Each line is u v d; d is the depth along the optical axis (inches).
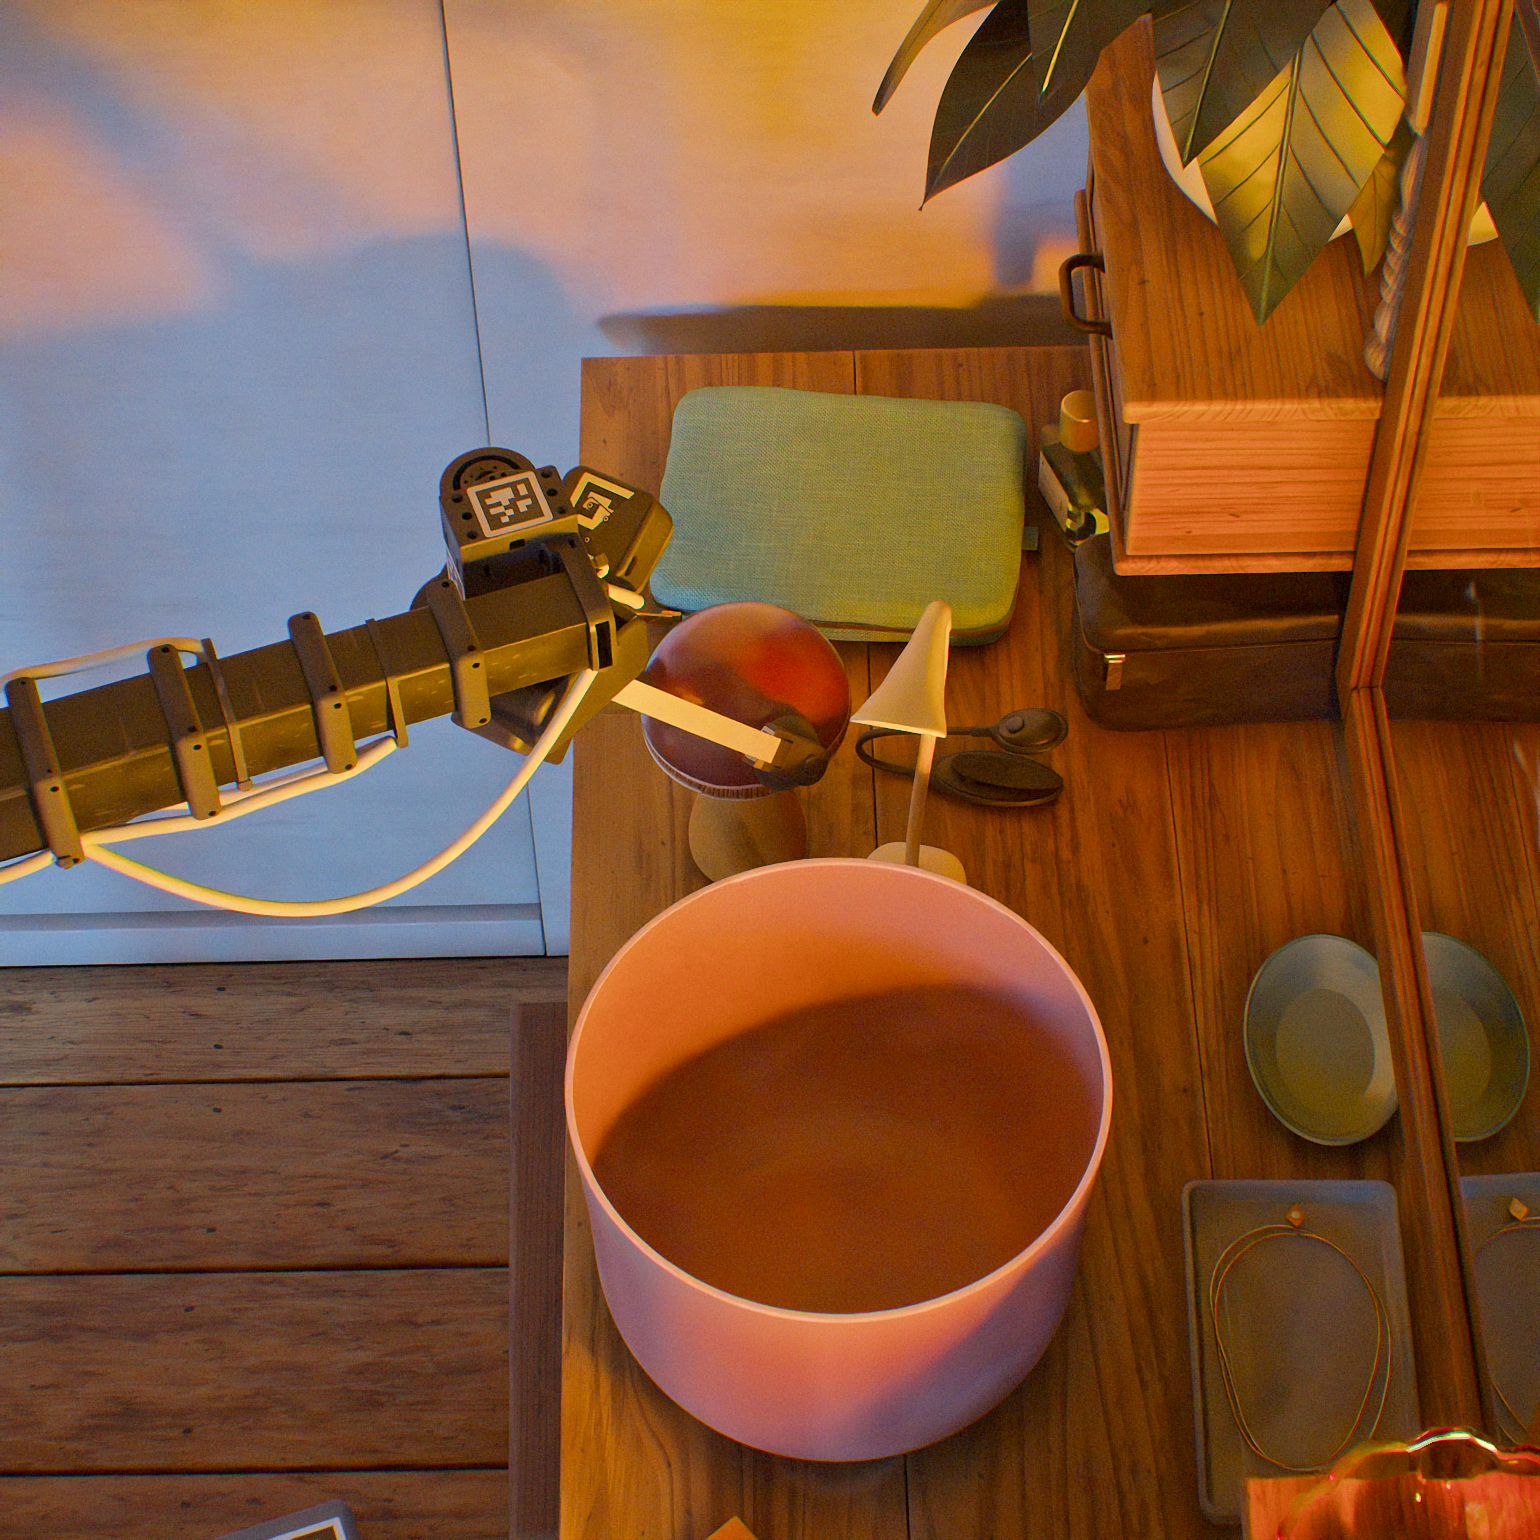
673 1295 61.78
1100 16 63.32
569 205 84.13
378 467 92.08
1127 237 72.07
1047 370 85.10
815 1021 70.09
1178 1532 66.40
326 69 81.09
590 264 85.72
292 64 80.94
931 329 87.82
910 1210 70.37
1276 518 72.38
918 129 82.45
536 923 108.09
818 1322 60.42
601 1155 66.82
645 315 87.18
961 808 76.98
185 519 93.51
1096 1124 63.81
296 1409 99.90
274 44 80.44
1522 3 56.73
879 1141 71.18
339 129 82.59
